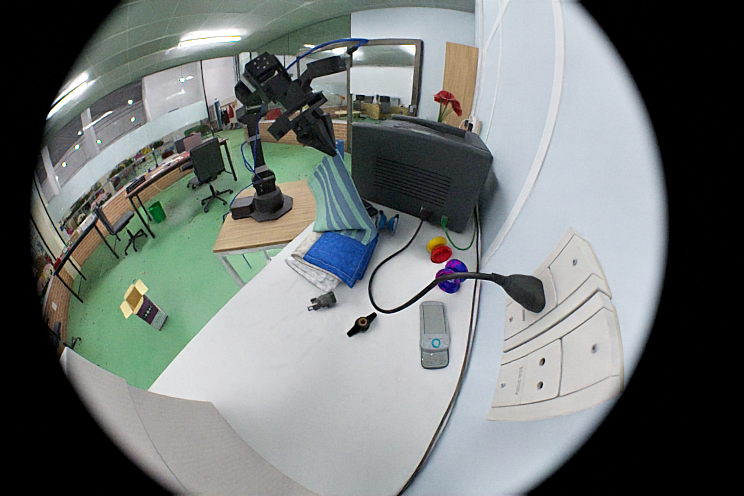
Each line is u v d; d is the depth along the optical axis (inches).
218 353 8.25
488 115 24.37
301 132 10.45
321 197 15.61
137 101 322.35
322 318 11.20
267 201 26.96
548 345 2.17
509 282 4.12
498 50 14.21
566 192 4.39
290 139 158.30
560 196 4.90
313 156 130.73
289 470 3.06
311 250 13.47
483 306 10.71
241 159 138.36
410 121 24.12
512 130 12.57
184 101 297.06
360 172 19.51
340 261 12.87
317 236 15.41
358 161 18.80
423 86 79.84
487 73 24.80
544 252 5.64
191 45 49.23
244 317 10.70
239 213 27.78
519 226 9.26
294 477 2.69
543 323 2.89
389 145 15.92
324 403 6.91
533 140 8.10
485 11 15.23
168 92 236.58
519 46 6.81
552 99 4.47
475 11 29.76
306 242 14.66
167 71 195.00
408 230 17.94
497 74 17.05
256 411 5.88
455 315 10.85
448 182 14.77
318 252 13.30
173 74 217.34
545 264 3.94
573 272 2.33
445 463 2.50
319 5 51.62
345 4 52.05
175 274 47.44
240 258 56.30
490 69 21.62
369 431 5.53
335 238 14.48
